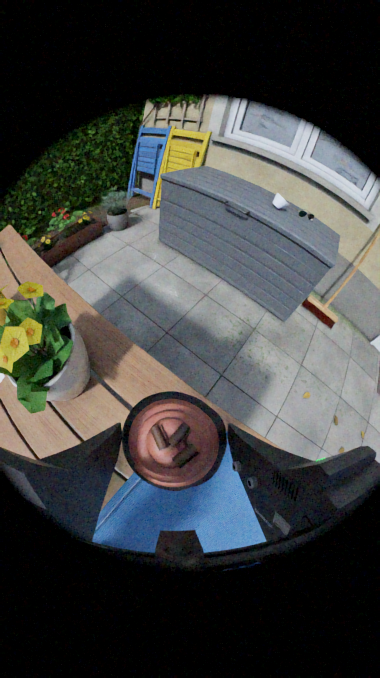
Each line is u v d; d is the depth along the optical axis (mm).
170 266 1443
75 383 207
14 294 311
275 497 59
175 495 208
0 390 219
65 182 1271
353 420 1051
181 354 1115
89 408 248
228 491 219
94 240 1491
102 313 1160
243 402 1032
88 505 56
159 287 1327
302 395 1100
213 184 1045
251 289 1327
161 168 1508
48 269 356
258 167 1151
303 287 1055
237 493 219
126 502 191
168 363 1076
